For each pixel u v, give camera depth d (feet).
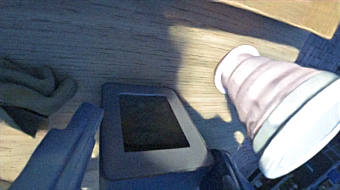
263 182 10.797
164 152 0.296
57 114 0.436
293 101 0.271
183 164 0.285
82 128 0.200
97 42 0.367
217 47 0.481
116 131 0.304
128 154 0.270
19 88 0.288
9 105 0.285
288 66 0.352
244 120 0.403
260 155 0.328
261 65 0.402
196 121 0.651
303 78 0.290
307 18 0.495
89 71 0.399
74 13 0.316
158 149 0.298
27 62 0.335
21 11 0.277
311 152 0.389
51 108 0.356
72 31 0.335
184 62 0.475
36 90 0.318
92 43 0.364
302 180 7.761
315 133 0.311
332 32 0.425
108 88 0.411
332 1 0.410
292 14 0.480
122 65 0.420
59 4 0.297
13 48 0.307
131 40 0.390
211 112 0.649
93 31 0.350
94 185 0.695
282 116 0.278
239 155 7.980
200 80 0.534
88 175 0.639
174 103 0.442
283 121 0.274
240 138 0.865
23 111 0.336
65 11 0.308
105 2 0.325
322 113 0.230
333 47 5.524
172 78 0.494
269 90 0.330
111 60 0.403
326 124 0.309
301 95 0.266
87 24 0.338
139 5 0.350
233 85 0.452
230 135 0.808
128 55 0.410
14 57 0.318
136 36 0.389
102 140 0.284
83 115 0.218
